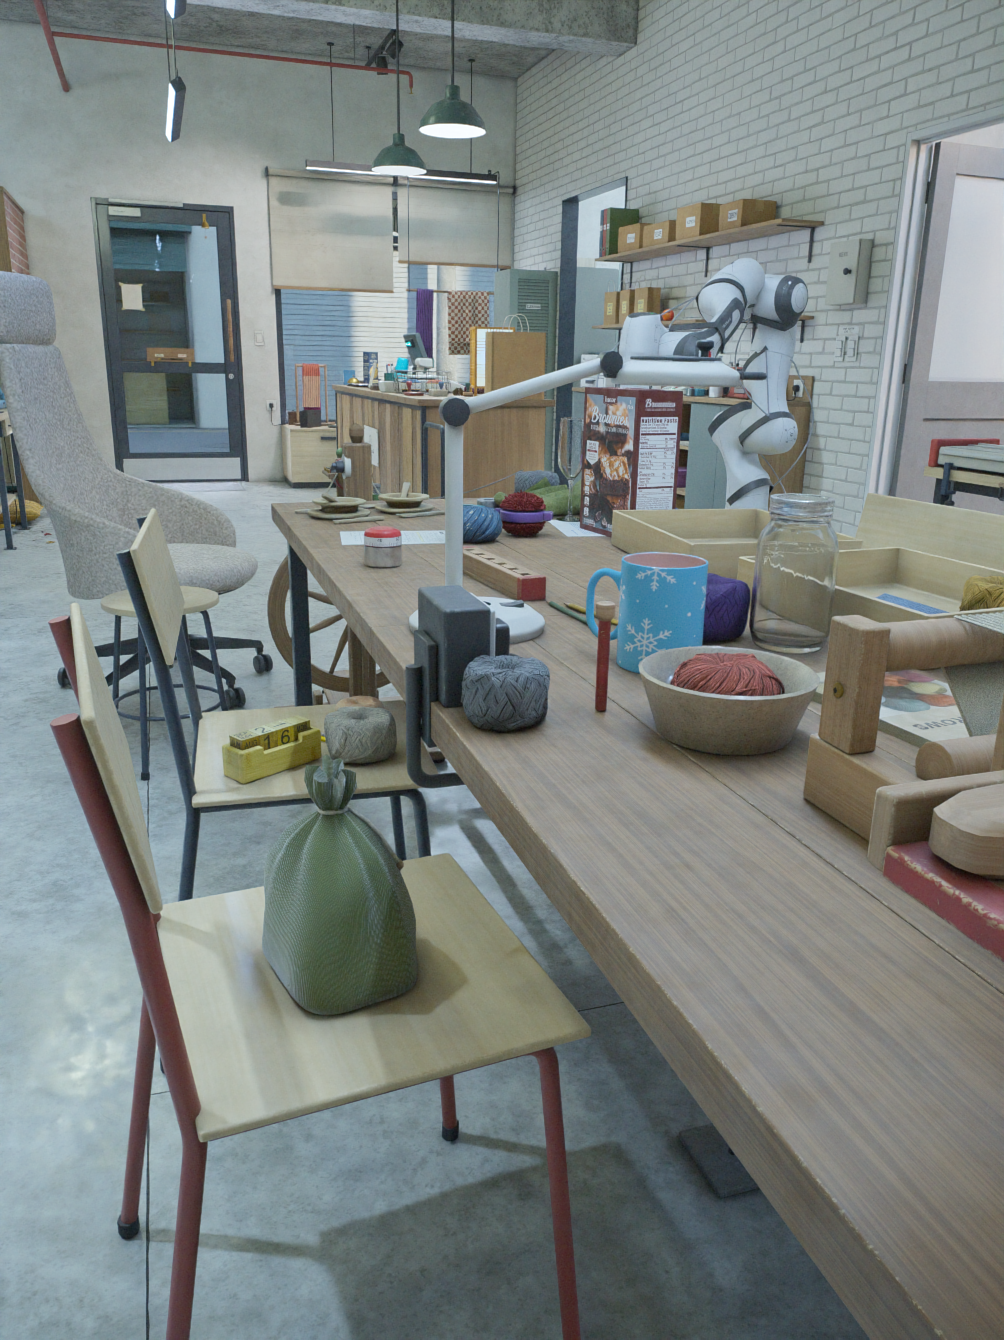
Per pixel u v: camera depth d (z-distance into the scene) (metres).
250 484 8.842
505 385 4.714
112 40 6.535
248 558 3.317
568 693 1.054
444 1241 1.287
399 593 1.489
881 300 4.657
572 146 7.806
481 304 8.956
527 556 1.792
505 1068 1.604
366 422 5.831
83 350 8.320
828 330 5.035
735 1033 0.523
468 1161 1.416
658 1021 0.566
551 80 8.102
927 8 4.253
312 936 0.981
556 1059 1.006
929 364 4.706
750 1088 0.483
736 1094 0.489
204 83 8.064
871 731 0.750
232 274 8.524
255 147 8.306
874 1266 0.395
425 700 1.029
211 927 1.146
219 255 8.452
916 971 0.580
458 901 1.211
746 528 1.974
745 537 1.979
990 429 4.957
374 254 8.806
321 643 3.968
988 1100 0.478
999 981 0.572
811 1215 0.435
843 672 0.747
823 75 4.921
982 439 3.617
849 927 0.624
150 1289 1.213
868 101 4.638
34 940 1.927
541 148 8.411
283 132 8.341
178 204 8.219
